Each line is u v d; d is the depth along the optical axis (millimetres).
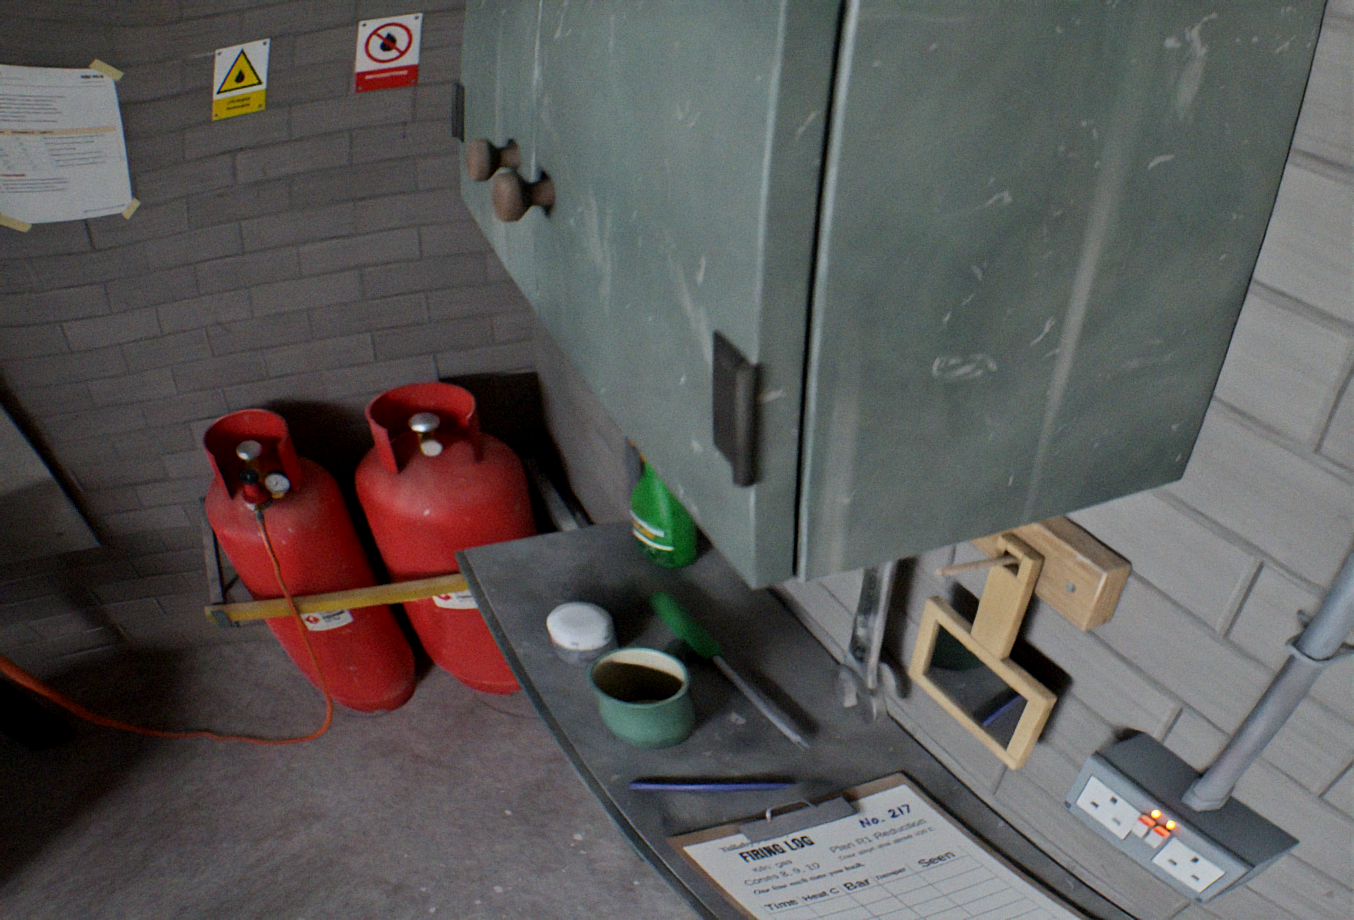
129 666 1463
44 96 986
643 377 440
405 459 1526
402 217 1509
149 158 1130
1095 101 344
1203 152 386
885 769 805
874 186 316
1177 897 585
